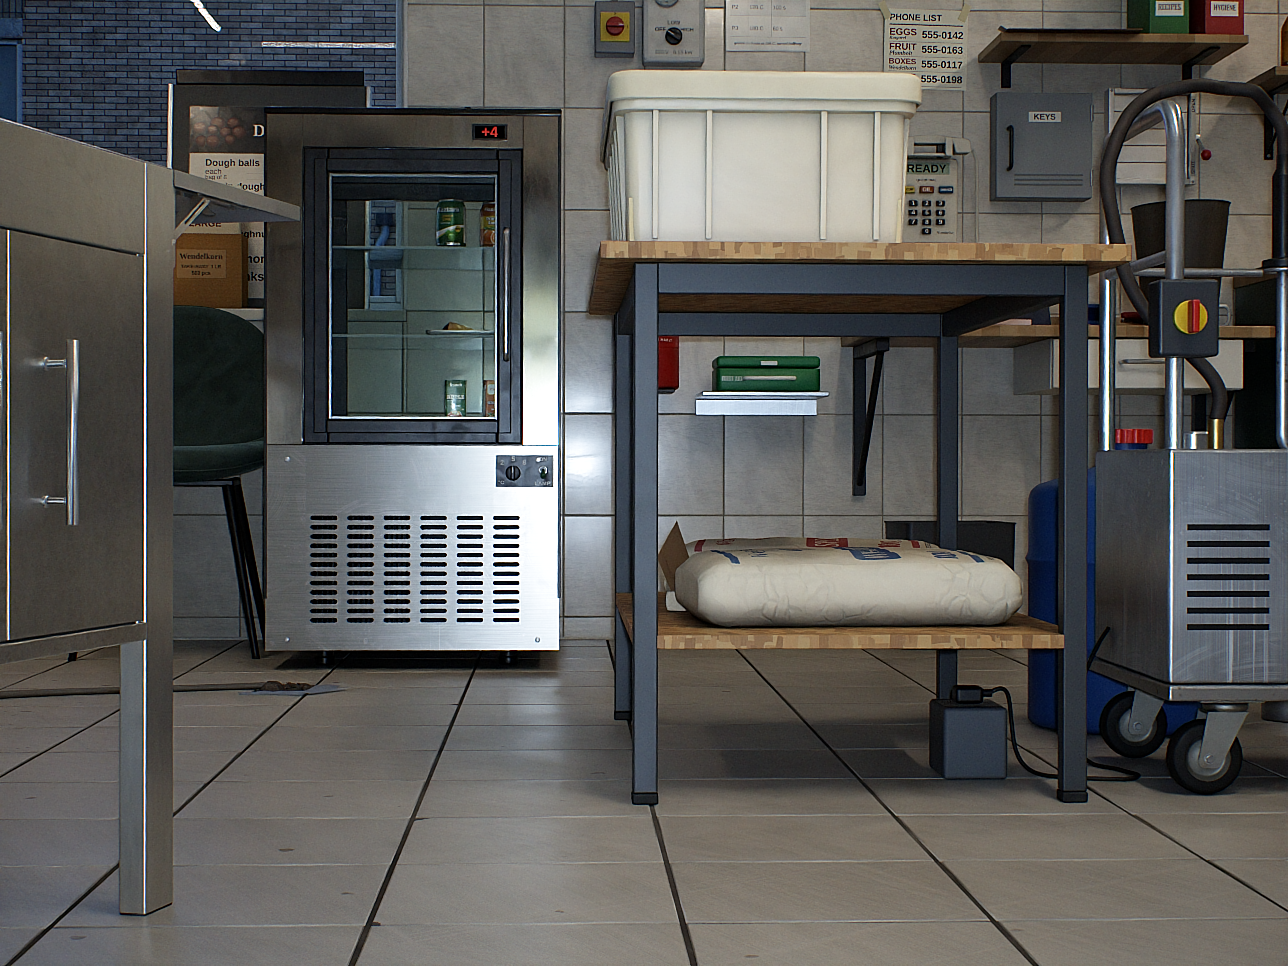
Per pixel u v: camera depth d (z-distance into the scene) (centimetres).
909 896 210.9
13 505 177.8
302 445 439.0
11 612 177.6
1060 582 270.9
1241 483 274.9
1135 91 519.4
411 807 264.7
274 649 439.0
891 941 191.2
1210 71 525.2
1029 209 523.5
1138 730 308.6
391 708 371.4
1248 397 513.2
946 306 341.4
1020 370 512.4
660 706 375.6
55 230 184.3
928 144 514.2
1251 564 275.0
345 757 309.7
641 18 519.0
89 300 190.1
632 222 271.4
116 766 300.0
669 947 188.5
